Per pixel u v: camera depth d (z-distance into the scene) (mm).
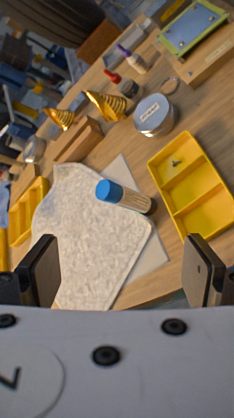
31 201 573
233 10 272
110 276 353
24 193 630
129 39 463
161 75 375
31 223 541
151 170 325
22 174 695
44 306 99
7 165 1371
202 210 276
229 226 244
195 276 103
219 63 288
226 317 52
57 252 126
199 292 96
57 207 493
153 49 405
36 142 601
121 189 277
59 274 128
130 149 389
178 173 292
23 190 619
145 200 309
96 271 377
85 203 434
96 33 574
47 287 106
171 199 310
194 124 311
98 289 365
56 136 572
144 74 406
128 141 397
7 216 709
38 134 679
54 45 2352
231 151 266
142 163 364
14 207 640
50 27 495
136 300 316
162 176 329
